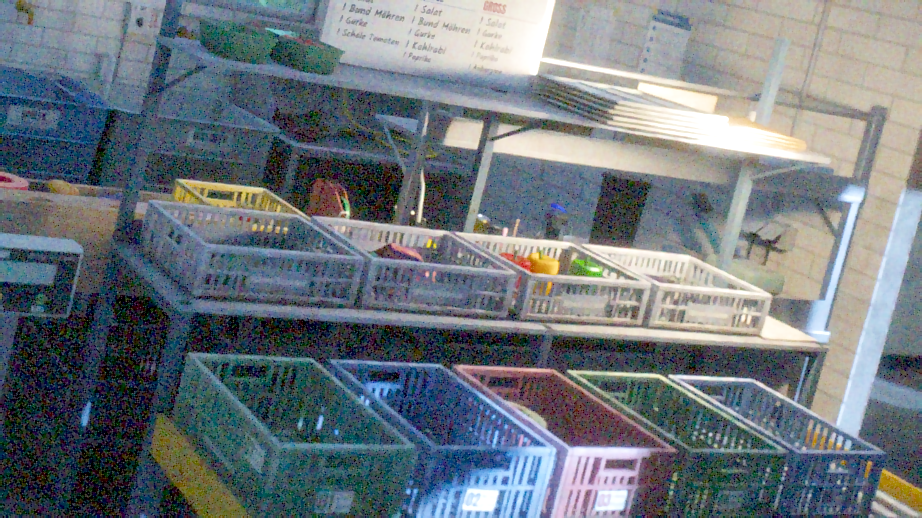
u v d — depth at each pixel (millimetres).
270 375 2756
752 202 4696
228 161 5415
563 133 3637
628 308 3276
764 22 4774
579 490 2833
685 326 3351
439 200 6264
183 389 2664
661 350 4945
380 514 2498
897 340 7462
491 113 3406
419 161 3452
